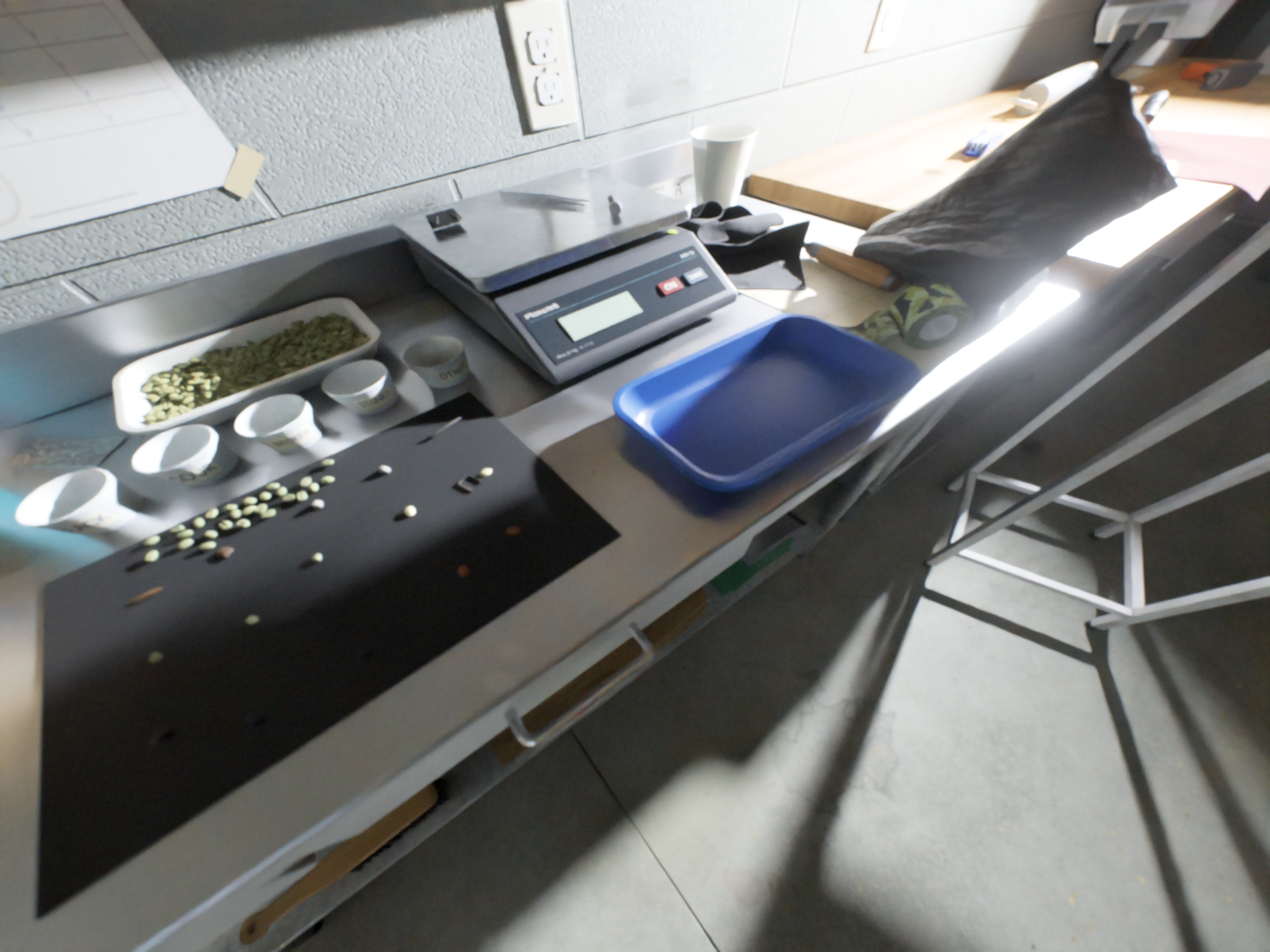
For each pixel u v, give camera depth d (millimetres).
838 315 472
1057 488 782
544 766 939
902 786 879
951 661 1022
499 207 486
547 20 467
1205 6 312
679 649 1078
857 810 859
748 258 565
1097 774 872
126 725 249
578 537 310
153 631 285
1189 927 734
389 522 330
